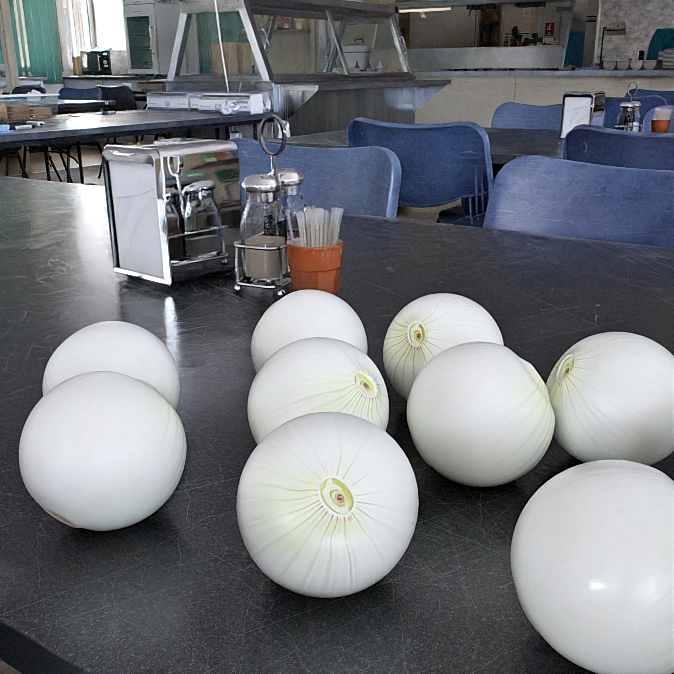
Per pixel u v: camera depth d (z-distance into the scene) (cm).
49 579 35.5
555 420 43.3
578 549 26.9
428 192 214.8
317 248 72.0
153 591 34.6
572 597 26.8
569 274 86.7
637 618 25.9
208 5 420.7
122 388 37.2
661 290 80.3
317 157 146.9
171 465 37.6
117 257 86.6
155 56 887.1
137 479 36.1
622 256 94.7
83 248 101.0
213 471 44.9
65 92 617.5
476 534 38.6
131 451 35.8
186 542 38.2
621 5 1020.5
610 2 1026.7
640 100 367.2
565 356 44.5
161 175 77.3
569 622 27.0
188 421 51.2
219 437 49.0
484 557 36.8
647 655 26.3
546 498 29.2
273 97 415.9
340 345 42.4
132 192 80.4
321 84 406.2
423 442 41.0
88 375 38.0
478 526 39.3
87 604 33.8
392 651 30.9
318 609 33.4
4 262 93.9
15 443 48.4
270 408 40.6
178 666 30.2
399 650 31.0
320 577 30.9
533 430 39.5
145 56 931.4
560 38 1186.1
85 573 35.9
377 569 31.6
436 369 41.2
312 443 31.6
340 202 143.4
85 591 34.6
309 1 452.0
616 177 115.8
